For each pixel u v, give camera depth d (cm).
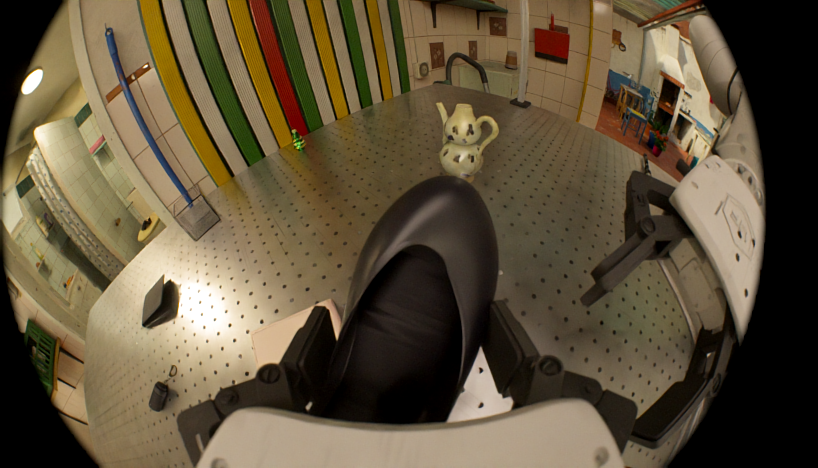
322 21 54.0
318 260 27.9
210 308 23.7
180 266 30.6
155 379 13.8
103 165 93.6
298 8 46.6
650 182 6.1
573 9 57.8
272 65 52.9
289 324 20.4
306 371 6.5
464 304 8.9
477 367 15.8
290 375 6.3
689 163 111.6
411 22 78.1
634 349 9.6
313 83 65.7
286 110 64.2
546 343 15.3
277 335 19.5
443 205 9.7
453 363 10.3
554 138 40.9
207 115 46.6
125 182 123.5
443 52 101.4
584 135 40.9
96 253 74.3
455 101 63.0
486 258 9.4
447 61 105.0
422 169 38.4
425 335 11.7
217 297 25.1
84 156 63.7
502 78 100.4
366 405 8.9
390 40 75.6
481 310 8.9
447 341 11.5
